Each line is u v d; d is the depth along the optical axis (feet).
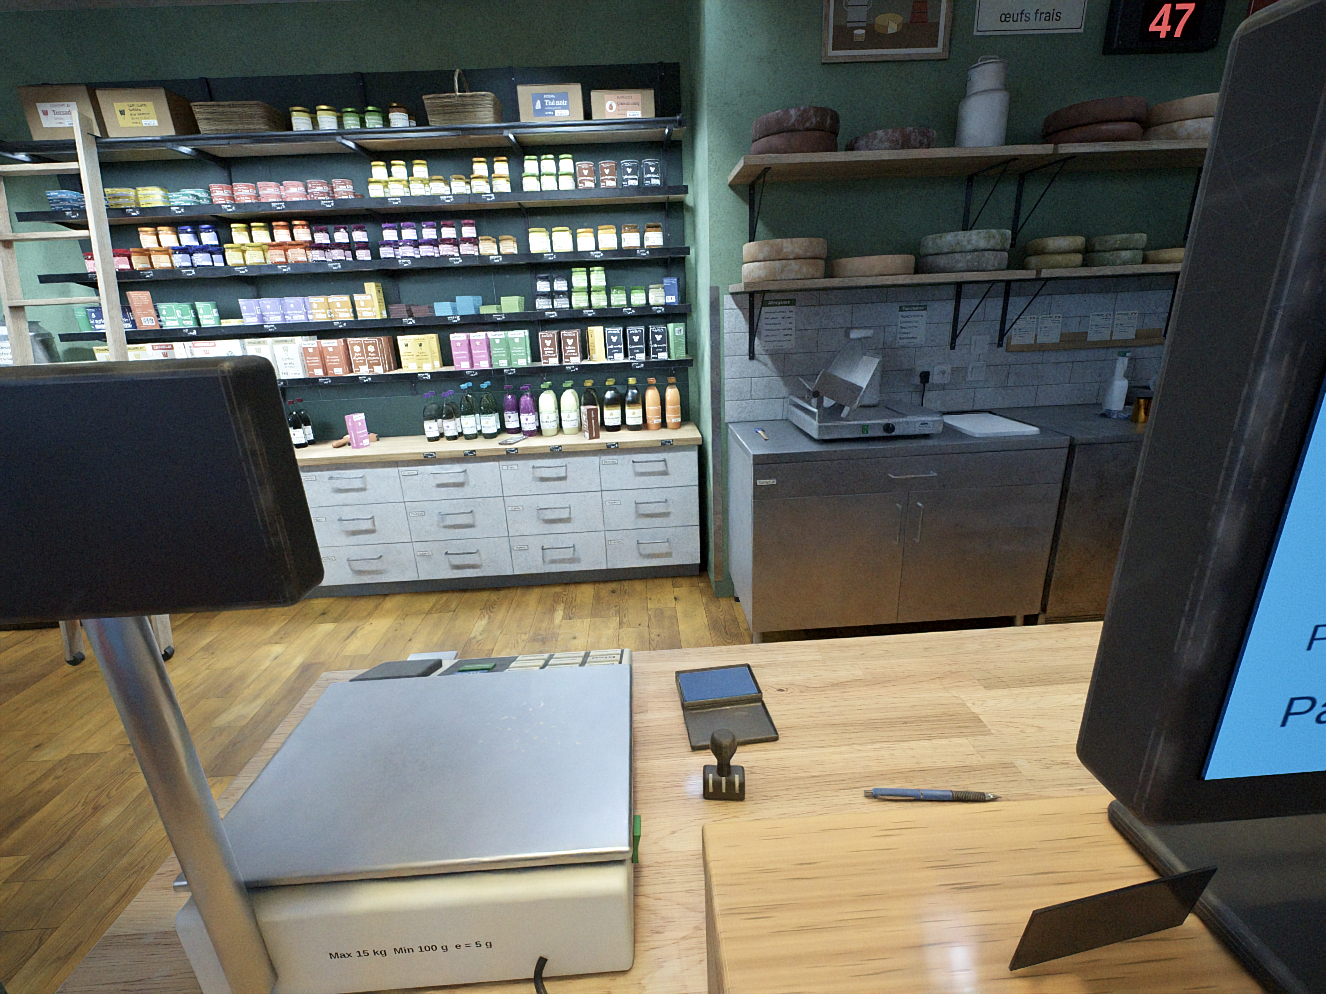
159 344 9.199
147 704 1.169
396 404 10.482
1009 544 7.578
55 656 8.928
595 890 1.457
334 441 10.501
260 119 8.385
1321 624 0.526
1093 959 0.795
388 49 8.850
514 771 1.746
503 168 8.897
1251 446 0.480
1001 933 0.833
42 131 8.238
